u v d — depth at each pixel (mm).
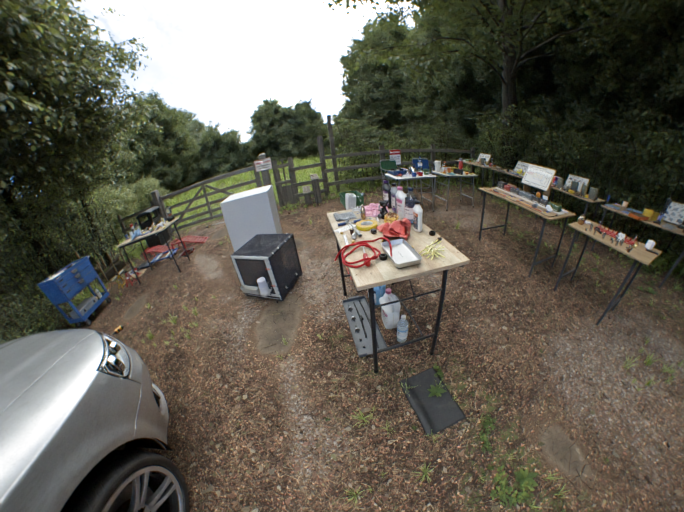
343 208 4656
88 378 472
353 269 1098
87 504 250
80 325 1913
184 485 632
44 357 453
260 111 15099
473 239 2940
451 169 3986
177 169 13293
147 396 740
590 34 2351
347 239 1394
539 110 5127
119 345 813
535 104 5160
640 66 1751
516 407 956
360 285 983
